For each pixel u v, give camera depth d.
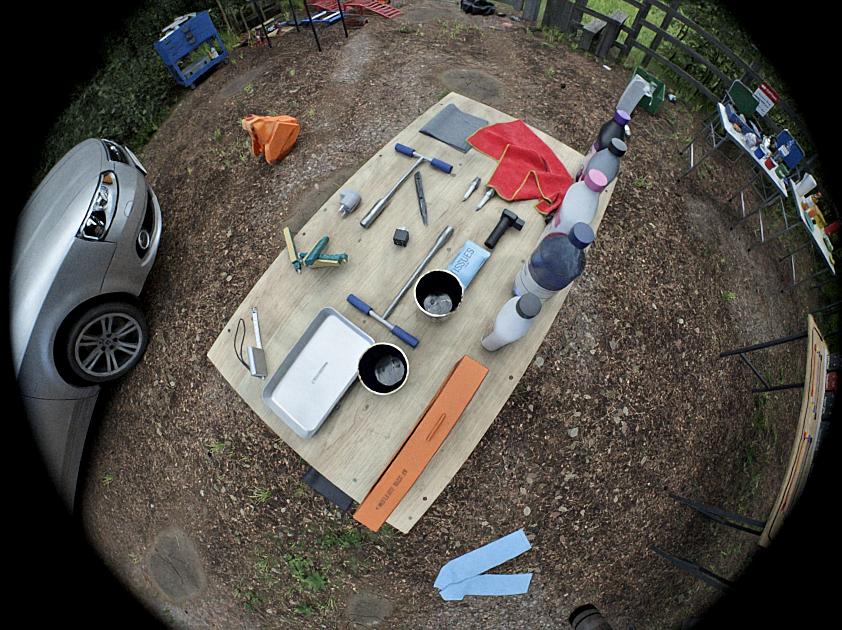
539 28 2.505
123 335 1.132
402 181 0.654
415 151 0.700
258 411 0.510
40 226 0.563
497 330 0.425
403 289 0.571
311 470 1.165
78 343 0.793
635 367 1.310
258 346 0.547
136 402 1.233
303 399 0.510
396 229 0.596
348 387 0.503
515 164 0.679
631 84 1.698
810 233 0.857
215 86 2.259
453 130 0.719
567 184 0.644
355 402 0.520
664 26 1.682
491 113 0.752
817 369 0.516
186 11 2.075
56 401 0.650
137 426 1.182
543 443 1.218
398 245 0.616
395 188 0.645
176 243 1.575
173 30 1.555
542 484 1.154
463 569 1.021
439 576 1.003
